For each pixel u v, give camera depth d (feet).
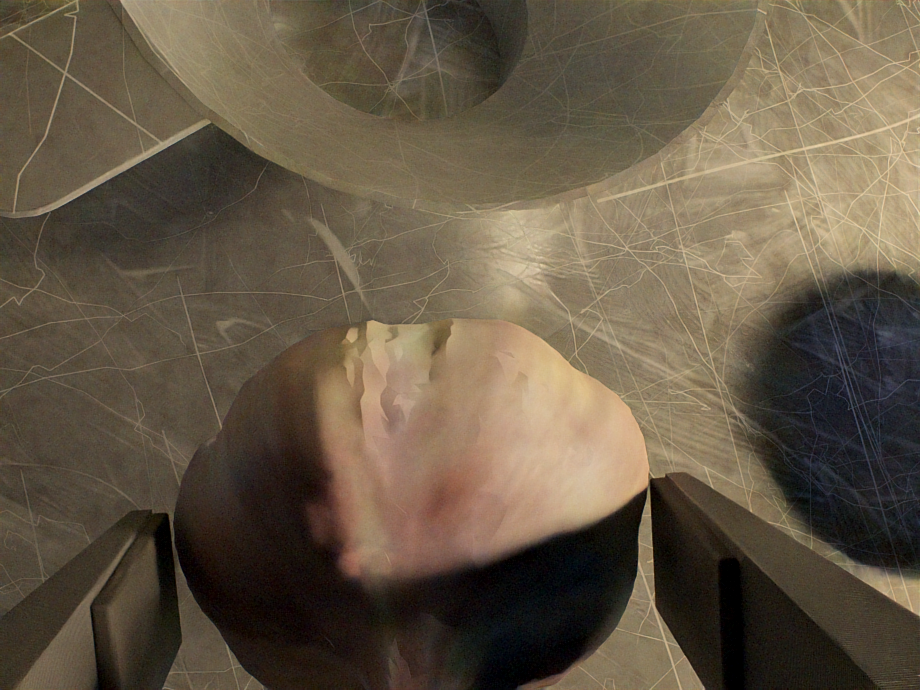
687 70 0.821
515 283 0.962
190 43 0.763
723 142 1.035
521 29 0.953
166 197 0.919
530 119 0.862
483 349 0.458
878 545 0.970
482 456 0.433
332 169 0.735
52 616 0.367
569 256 0.978
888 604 0.333
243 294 0.913
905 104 1.085
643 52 0.855
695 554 0.424
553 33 0.917
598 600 0.464
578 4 0.910
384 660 0.428
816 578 0.357
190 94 0.713
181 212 0.919
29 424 0.856
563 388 0.463
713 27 0.829
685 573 0.442
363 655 0.435
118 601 0.398
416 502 0.431
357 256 0.940
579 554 0.454
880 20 1.102
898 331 1.024
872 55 1.091
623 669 0.901
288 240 0.931
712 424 0.966
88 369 0.874
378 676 0.426
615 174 0.759
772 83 1.061
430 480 0.432
